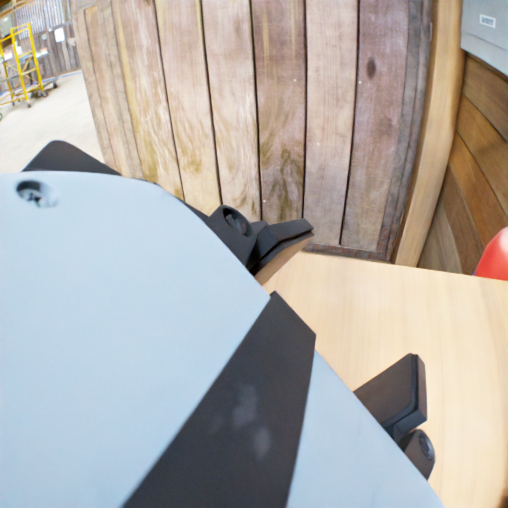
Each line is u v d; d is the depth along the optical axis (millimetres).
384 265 297
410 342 238
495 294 259
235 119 1249
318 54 998
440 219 1145
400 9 797
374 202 1337
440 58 826
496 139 658
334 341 246
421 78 940
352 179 1297
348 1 835
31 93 5218
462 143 914
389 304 266
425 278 282
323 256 310
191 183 1509
